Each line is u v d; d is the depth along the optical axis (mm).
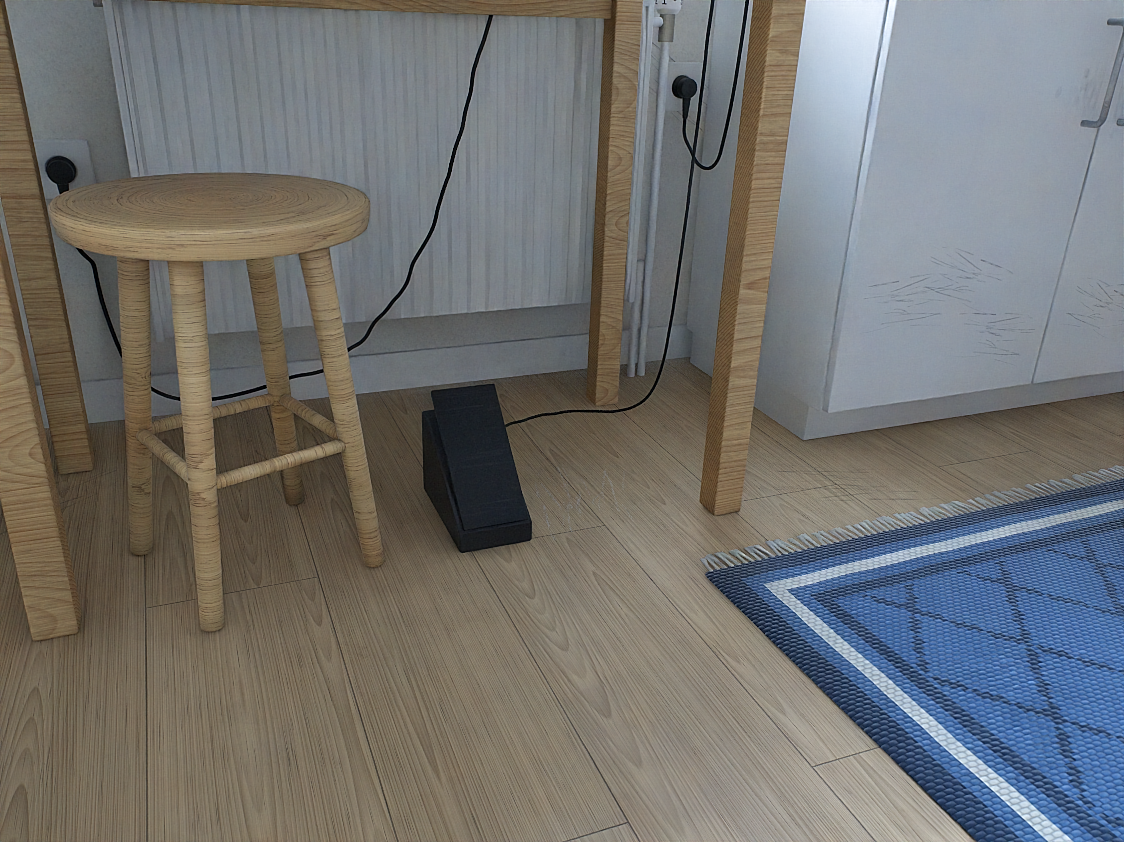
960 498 1428
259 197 1038
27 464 969
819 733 957
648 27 1546
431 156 1494
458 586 1167
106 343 1519
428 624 1095
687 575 1208
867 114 1346
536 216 1608
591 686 1007
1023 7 1353
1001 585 1206
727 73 1655
